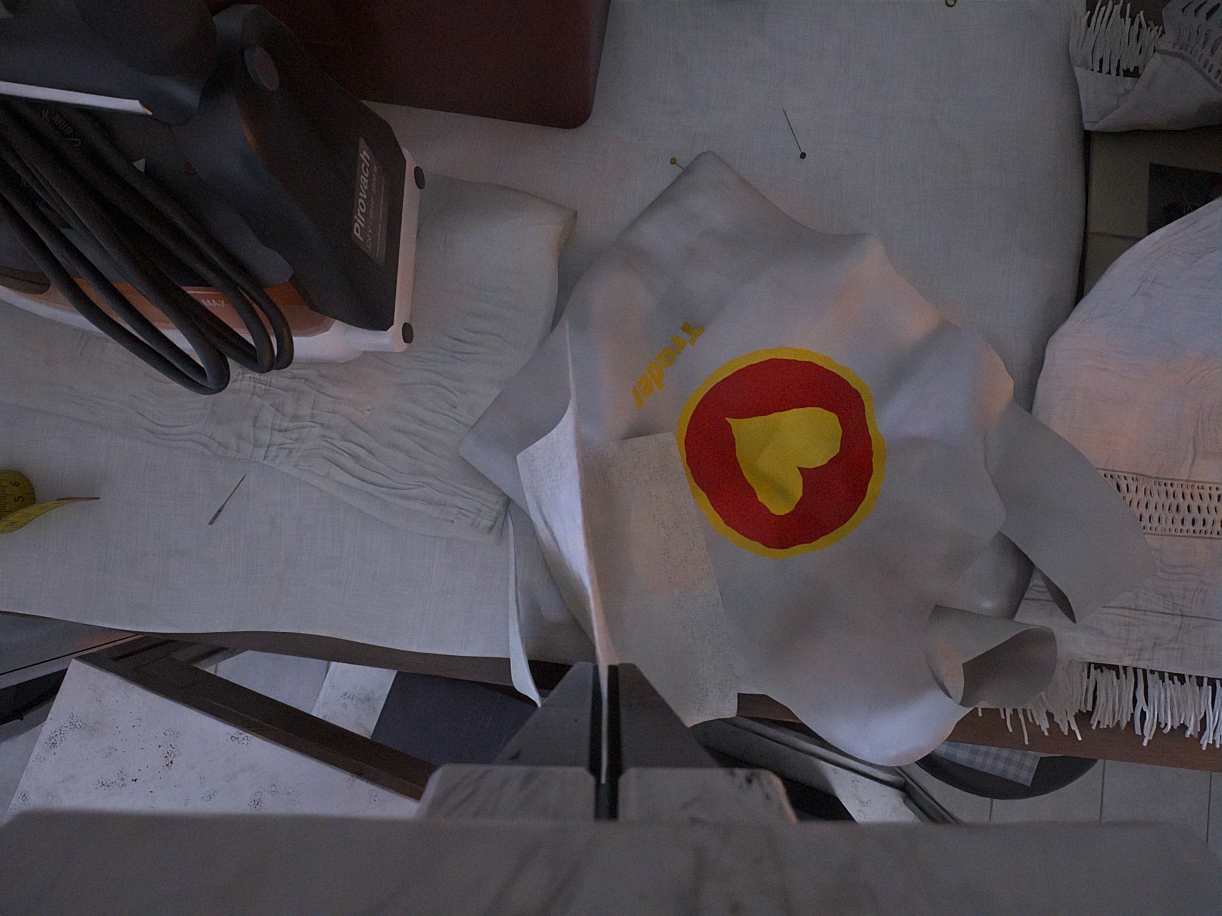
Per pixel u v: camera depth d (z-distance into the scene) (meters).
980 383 0.251
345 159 0.198
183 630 0.267
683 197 0.275
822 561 0.268
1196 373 0.264
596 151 0.287
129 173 0.182
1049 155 0.288
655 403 0.268
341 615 0.268
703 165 0.278
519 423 0.257
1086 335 0.264
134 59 0.129
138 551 0.270
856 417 0.270
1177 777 0.988
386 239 0.237
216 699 0.405
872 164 0.288
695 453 0.269
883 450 0.262
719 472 0.263
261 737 0.382
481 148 0.288
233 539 0.271
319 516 0.273
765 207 0.274
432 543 0.271
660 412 0.268
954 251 0.284
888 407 0.274
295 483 0.274
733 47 0.293
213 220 0.195
